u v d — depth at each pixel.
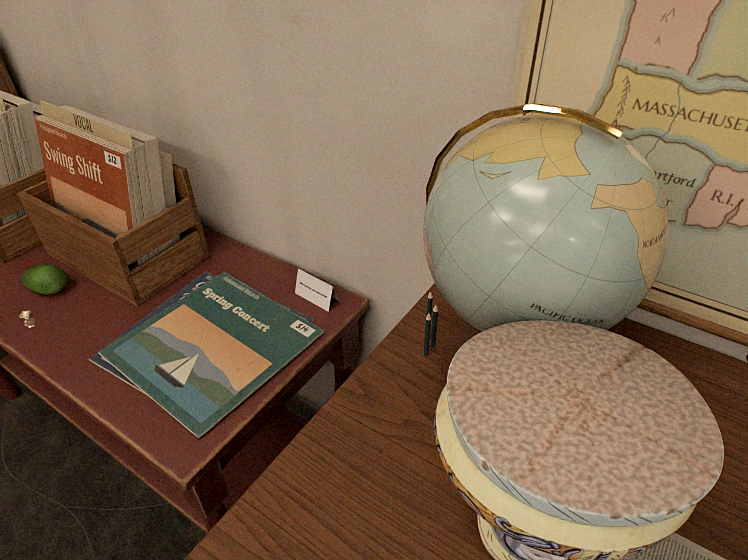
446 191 0.553
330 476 0.635
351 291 1.212
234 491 1.359
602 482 0.375
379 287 1.147
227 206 1.313
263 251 1.330
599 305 0.508
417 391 0.729
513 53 0.717
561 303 0.503
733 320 0.716
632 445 0.401
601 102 0.662
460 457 0.421
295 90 0.977
